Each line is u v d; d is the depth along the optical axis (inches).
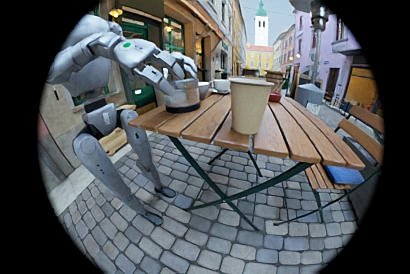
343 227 12.78
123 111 15.69
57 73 3.31
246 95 5.95
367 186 12.51
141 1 34.83
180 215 25.05
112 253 12.19
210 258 15.80
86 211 18.95
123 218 21.51
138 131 17.67
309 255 11.47
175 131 8.13
